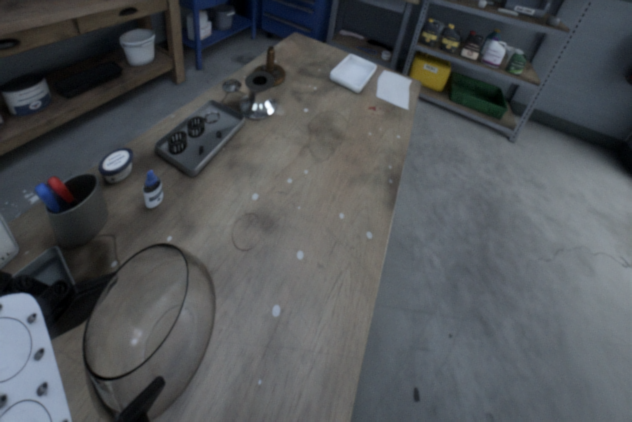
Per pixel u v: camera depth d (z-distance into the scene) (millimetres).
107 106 1698
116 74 1616
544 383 872
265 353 394
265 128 781
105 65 1660
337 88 1000
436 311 1001
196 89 1948
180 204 565
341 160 714
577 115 1955
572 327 1008
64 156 1364
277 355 394
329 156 721
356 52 2386
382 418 773
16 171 1268
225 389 361
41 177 1257
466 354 909
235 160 675
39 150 1377
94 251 476
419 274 1099
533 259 1203
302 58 1163
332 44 2496
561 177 1639
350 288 474
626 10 1672
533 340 962
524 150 1806
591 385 881
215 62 2287
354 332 425
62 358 367
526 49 2001
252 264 488
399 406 795
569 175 1661
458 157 1680
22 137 1237
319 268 495
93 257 468
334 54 1231
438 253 1177
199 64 2140
